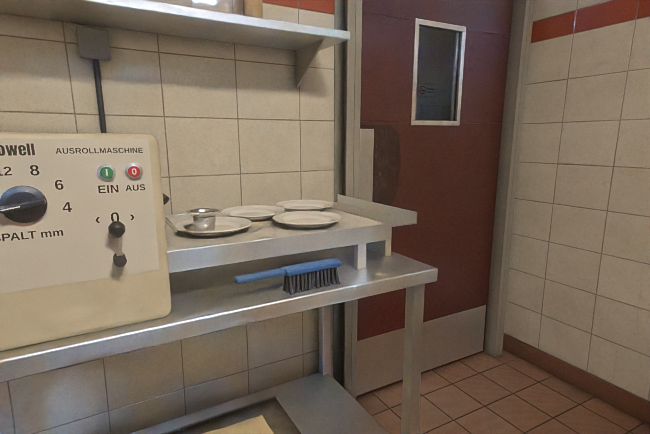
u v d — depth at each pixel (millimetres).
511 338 2408
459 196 2108
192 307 930
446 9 1864
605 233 1922
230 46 1450
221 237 1051
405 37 1781
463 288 2242
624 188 1838
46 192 729
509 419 1865
